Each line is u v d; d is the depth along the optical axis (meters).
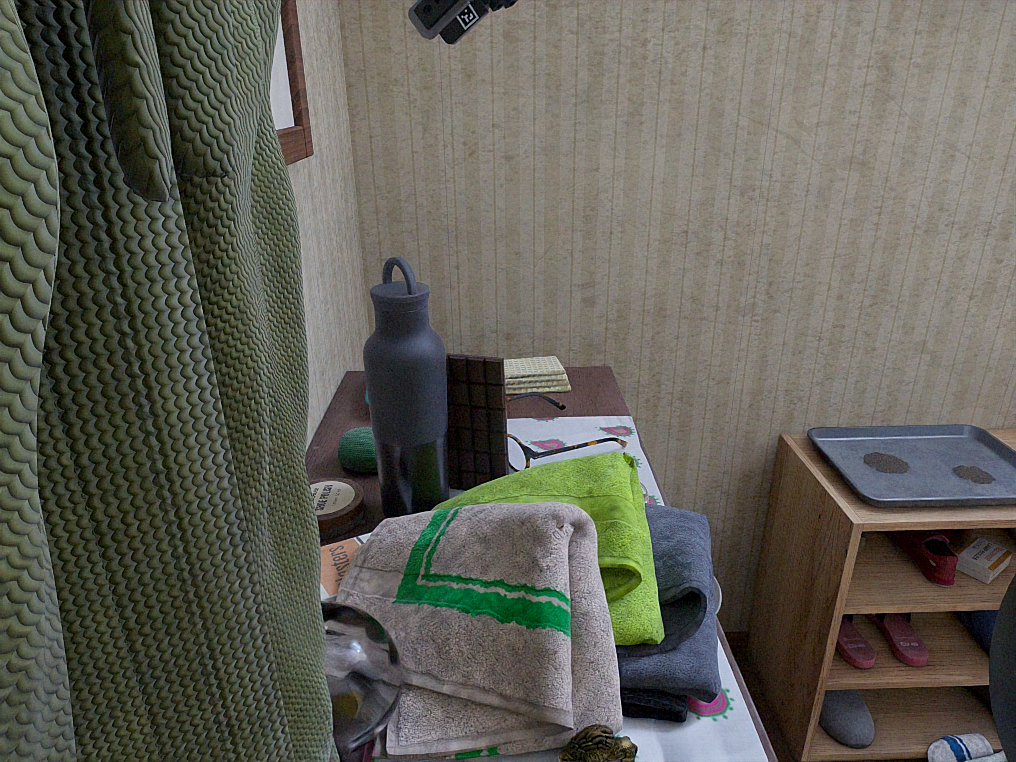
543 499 0.566
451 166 1.135
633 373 1.291
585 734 0.415
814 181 1.162
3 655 0.095
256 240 0.222
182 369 0.145
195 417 0.149
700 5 1.053
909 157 1.151
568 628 0.450
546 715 0.423
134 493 0.144
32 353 0.088
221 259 0.176
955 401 1.335
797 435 1.339
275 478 0.239
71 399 0.132
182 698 0.162
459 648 0.463
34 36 0.116
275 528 0.243
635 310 1.243
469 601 0.476
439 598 0.492
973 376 1.315
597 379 0.996
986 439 1.286
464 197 1.155
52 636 0.115
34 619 0.099
